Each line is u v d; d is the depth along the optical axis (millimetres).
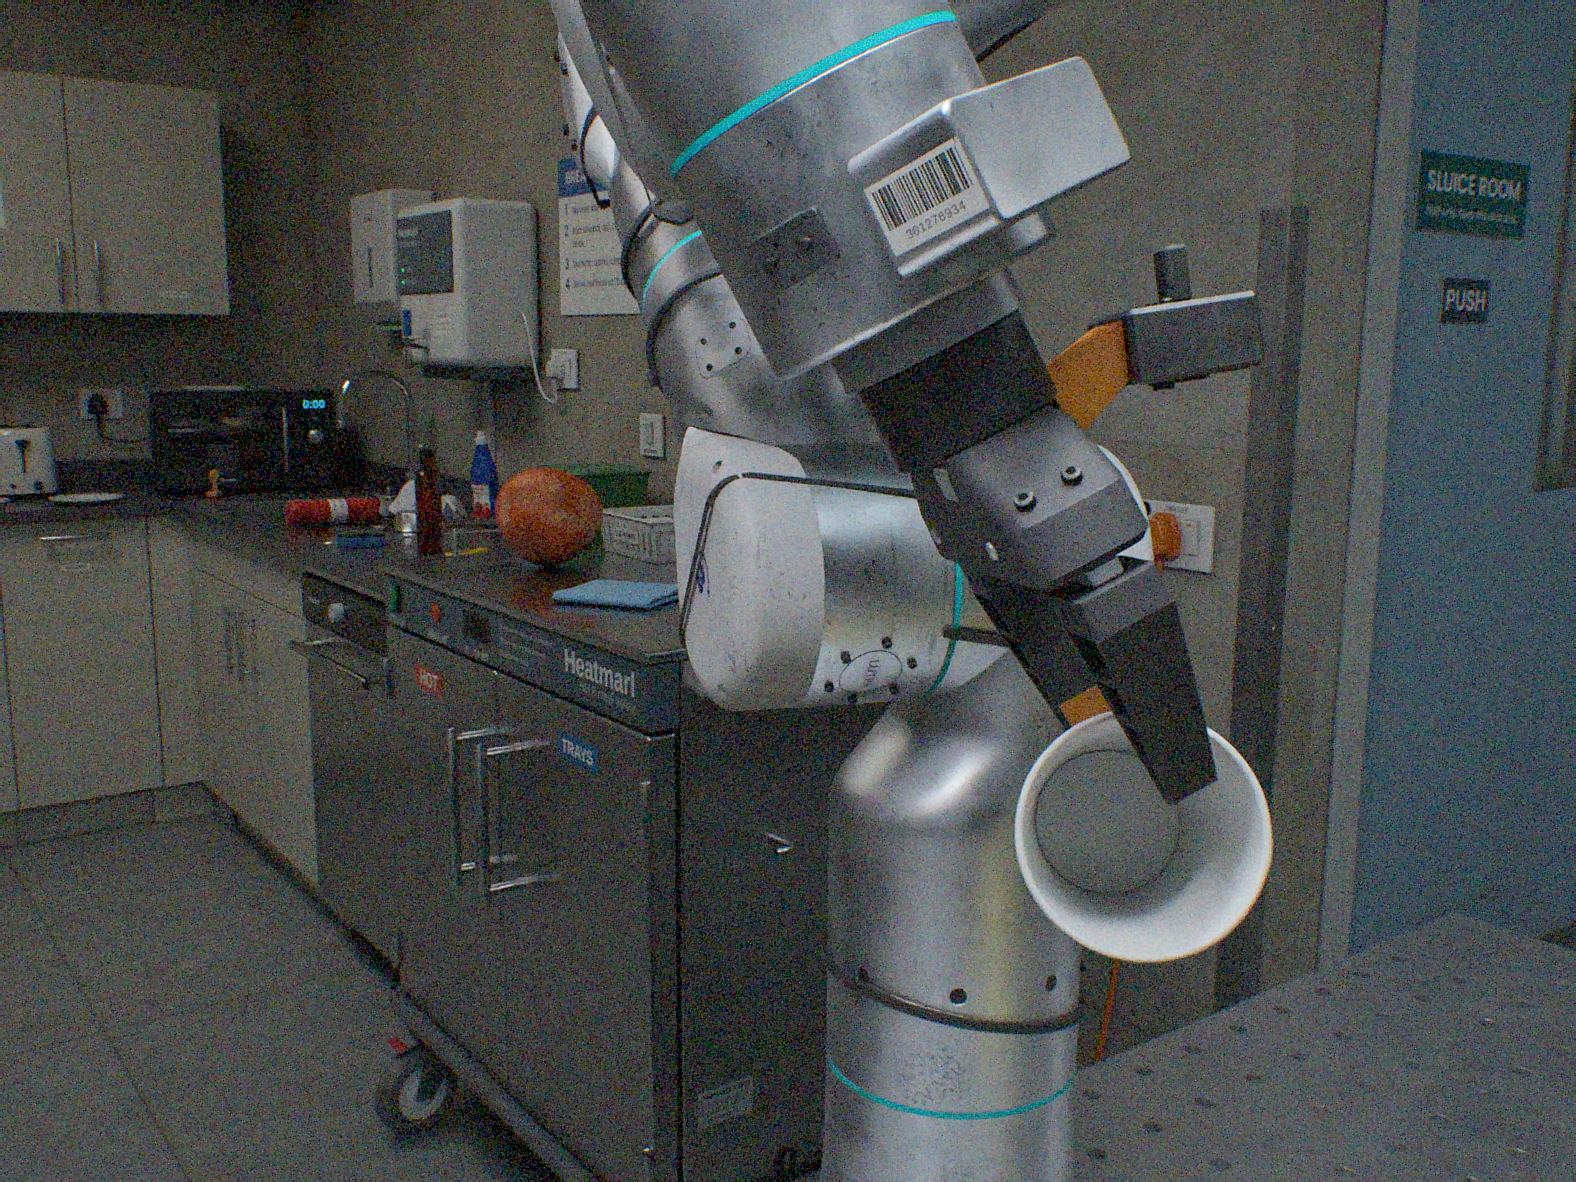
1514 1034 1026
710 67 407
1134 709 413
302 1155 2407
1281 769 1929
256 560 3442
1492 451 2256
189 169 4077
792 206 411
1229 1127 902
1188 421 1926
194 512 3709
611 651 1784
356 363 4419
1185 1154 871
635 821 1785
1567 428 3864
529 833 2039
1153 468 1981
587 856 1900
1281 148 1775
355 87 4217
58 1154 2405
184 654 4000
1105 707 520
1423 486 2156
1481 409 2221
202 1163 2382
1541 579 2403
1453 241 2112
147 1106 2558
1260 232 1808
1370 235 1875
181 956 3179
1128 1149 876
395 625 2415
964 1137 670
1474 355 2188
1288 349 1809
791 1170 872
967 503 431
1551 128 2227
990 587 512
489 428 3651
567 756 1919
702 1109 1866
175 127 4041
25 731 3792
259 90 4461
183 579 3971
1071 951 684
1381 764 2194
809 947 1936
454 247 3263
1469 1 2052
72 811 3948
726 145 414
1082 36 2011
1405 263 2049
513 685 2036
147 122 3998
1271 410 1819
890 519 617
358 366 4408
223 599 3712
